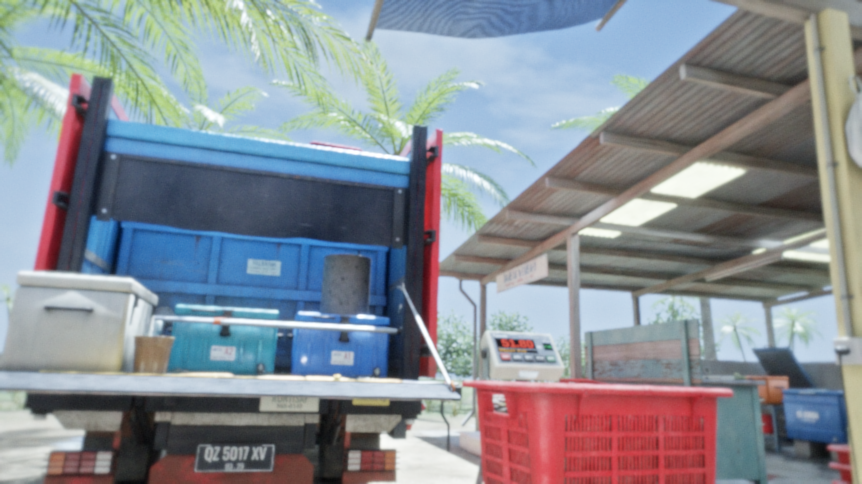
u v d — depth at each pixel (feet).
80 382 6.496
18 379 6.378
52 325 7.192
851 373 6.080
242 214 10.837
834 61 6.636
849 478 9.213
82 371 7.175
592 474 4.203
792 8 6.846
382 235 11.512
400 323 11.959
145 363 7.412
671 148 14.520
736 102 12.802
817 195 17.986
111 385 6.507
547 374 6.363
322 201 11.339
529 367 6.248
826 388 28.538
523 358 6.323
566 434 4.174
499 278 25.599
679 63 11.442
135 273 12.090
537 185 17.544
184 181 10.676
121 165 10.428
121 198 10.301
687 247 23.720
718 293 31.976
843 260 6.246
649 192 17.641
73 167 10.329
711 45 10.901
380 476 10.404
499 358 6.235
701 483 4.535
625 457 4.326
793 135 14.289
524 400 4.368
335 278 11.694
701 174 16.562
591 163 15.912
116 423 9.305
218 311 10.696
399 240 11.613
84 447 11.025
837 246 6.298
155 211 10.402
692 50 11.056
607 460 4.268
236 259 12.731
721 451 13.554
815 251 22.949
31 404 8.775
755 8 6.849
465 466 16.321
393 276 13.128
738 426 13.838
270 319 10.968
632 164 15.993
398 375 11.686
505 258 25.561
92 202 10.043
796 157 15.456
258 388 6.958
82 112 10.229
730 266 24.047
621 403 4.378
